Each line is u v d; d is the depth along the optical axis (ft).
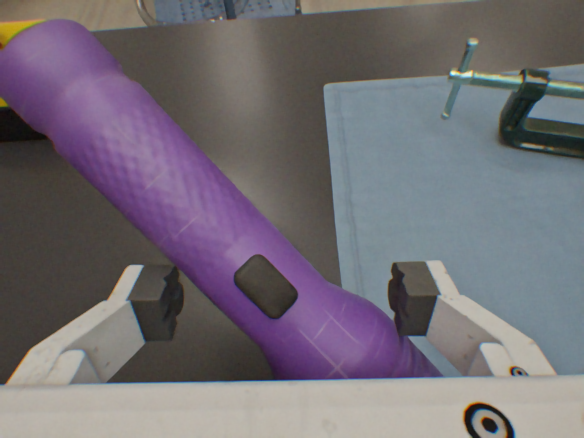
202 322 0.644
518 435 0.200
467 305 0.318
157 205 0.311
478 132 0.836
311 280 0.354
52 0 6.024
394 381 0.232
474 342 0.308
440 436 0.200
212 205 0.321
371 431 0.203
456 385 0.228
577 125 0.748
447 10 1.098
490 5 1.100
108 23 5.564
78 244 0.741
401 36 1.043
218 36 1.091
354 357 0.331
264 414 0.211
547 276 0.651
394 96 0.912
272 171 0.812
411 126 0.856
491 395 0.221
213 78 0.990
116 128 0.300
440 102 0.892
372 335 0.346
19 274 0.713
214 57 1.039
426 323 0.353
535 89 0.669
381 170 0.794
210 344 0.624
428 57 0.988
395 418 0.209
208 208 0.320
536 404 0.214
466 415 0.209
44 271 0.713
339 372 0.328
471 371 0.292
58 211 0.787
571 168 0.755
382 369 0.335
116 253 0.726
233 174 0.814
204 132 0.886
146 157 0.306
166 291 0.348
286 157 0.831
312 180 0.793
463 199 0.743
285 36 1.072
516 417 0.208
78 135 0.297
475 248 0.687
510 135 0.775
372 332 0.348
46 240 0.750
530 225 0.705
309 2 5.561
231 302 0.334
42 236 0.756
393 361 0.350
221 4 4.579
